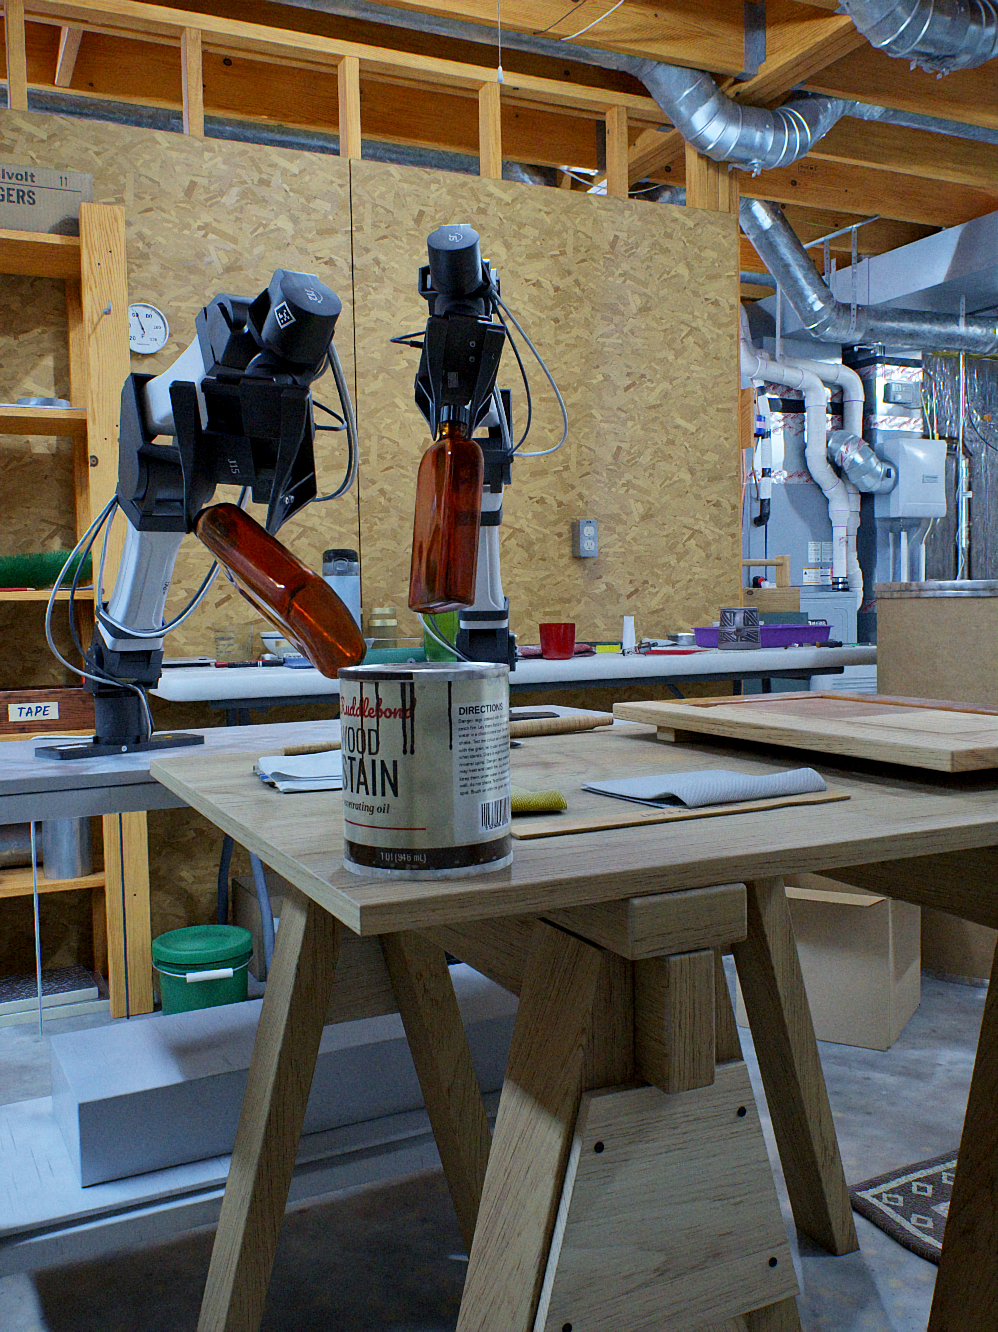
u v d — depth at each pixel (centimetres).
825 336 472.3
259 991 271.6
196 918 298.8
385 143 387.1
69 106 348.4
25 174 246.0
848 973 230.9
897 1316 145.1
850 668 400.0
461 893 67.7
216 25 292.4
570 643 275.6
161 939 250.6
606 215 339.3
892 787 100.6
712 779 103.2
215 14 308.2
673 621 355.0
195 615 295.4
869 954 228.7
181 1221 134.8
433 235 129.0
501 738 73.2
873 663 308.0
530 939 89.8
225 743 152.4
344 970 136.7
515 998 167.9
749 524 563.0
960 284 473.9
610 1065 76.0
